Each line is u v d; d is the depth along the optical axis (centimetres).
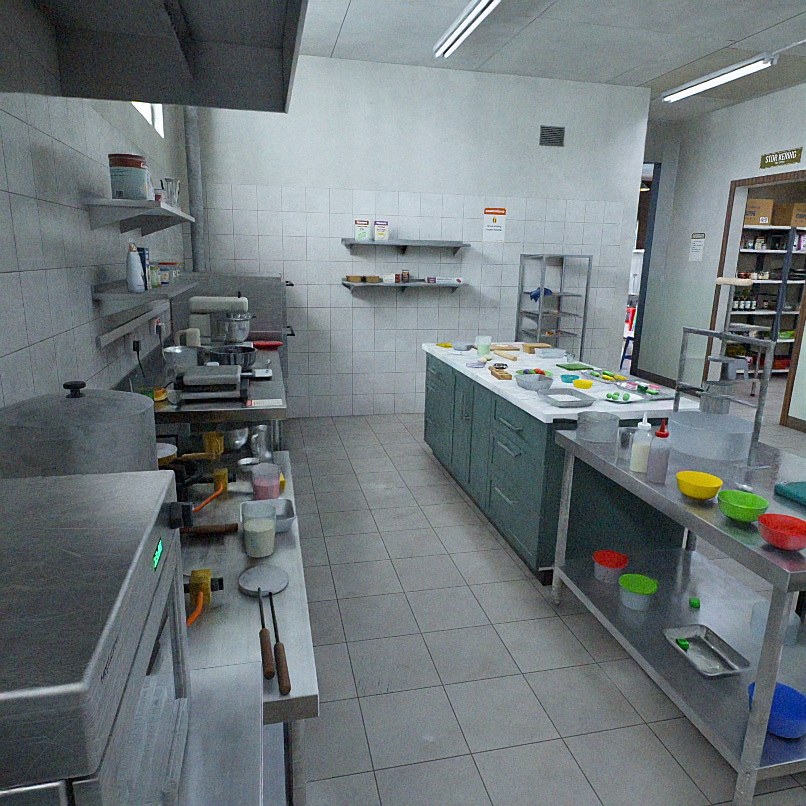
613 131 543.4
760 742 150.0
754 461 202.8
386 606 253.5
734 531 154.7
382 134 499.5
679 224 677.7
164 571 69.0
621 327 593.1
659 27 400.7
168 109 428.8
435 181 518.5
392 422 532.3
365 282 508.0
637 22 393.1
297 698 110.3
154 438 129.1
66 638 44.2
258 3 169.3
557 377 319.5
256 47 204.8
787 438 509.9
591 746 182.9
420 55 467.2
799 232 769.0
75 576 52.5
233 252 495.6
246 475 218.8
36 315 168.2
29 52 169.6
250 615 134.6
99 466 115.5
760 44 427.9
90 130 228.3
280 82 209.1
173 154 446.1
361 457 438.8
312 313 522.0
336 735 185.0
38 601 48.7
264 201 491.5
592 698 202.9
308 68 475.2
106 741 43.5
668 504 175.0
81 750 40.5
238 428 398.3
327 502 358.1
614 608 220.7
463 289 547.4
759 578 282.5
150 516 64.7
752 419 569.3
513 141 525.3
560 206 549.1
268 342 402.7
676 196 681.1
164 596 68.5
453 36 405.2
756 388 710.4
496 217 538.1
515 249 549.4
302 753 117.3
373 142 499.5
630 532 270.6
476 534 321.0
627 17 385.4
